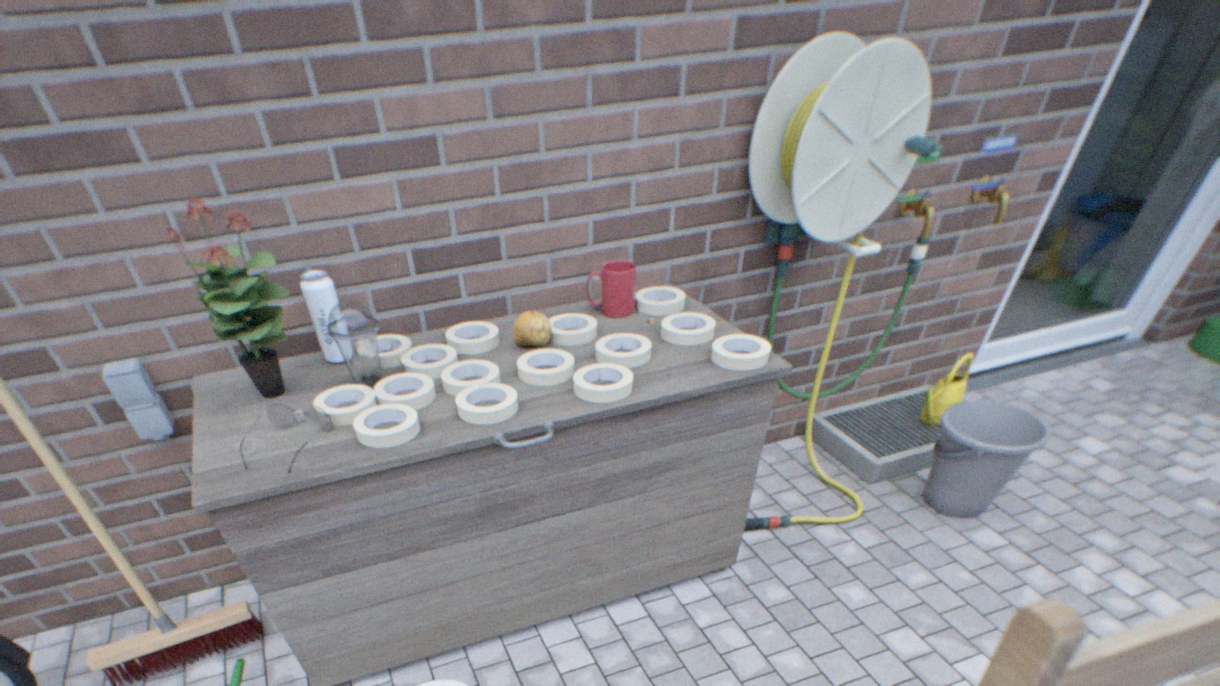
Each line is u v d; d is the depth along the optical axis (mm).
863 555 1748
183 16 1005
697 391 1222
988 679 431
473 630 1512
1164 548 1715
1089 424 2148
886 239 1747
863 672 1475
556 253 1463
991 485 1727
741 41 1296
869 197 1425
